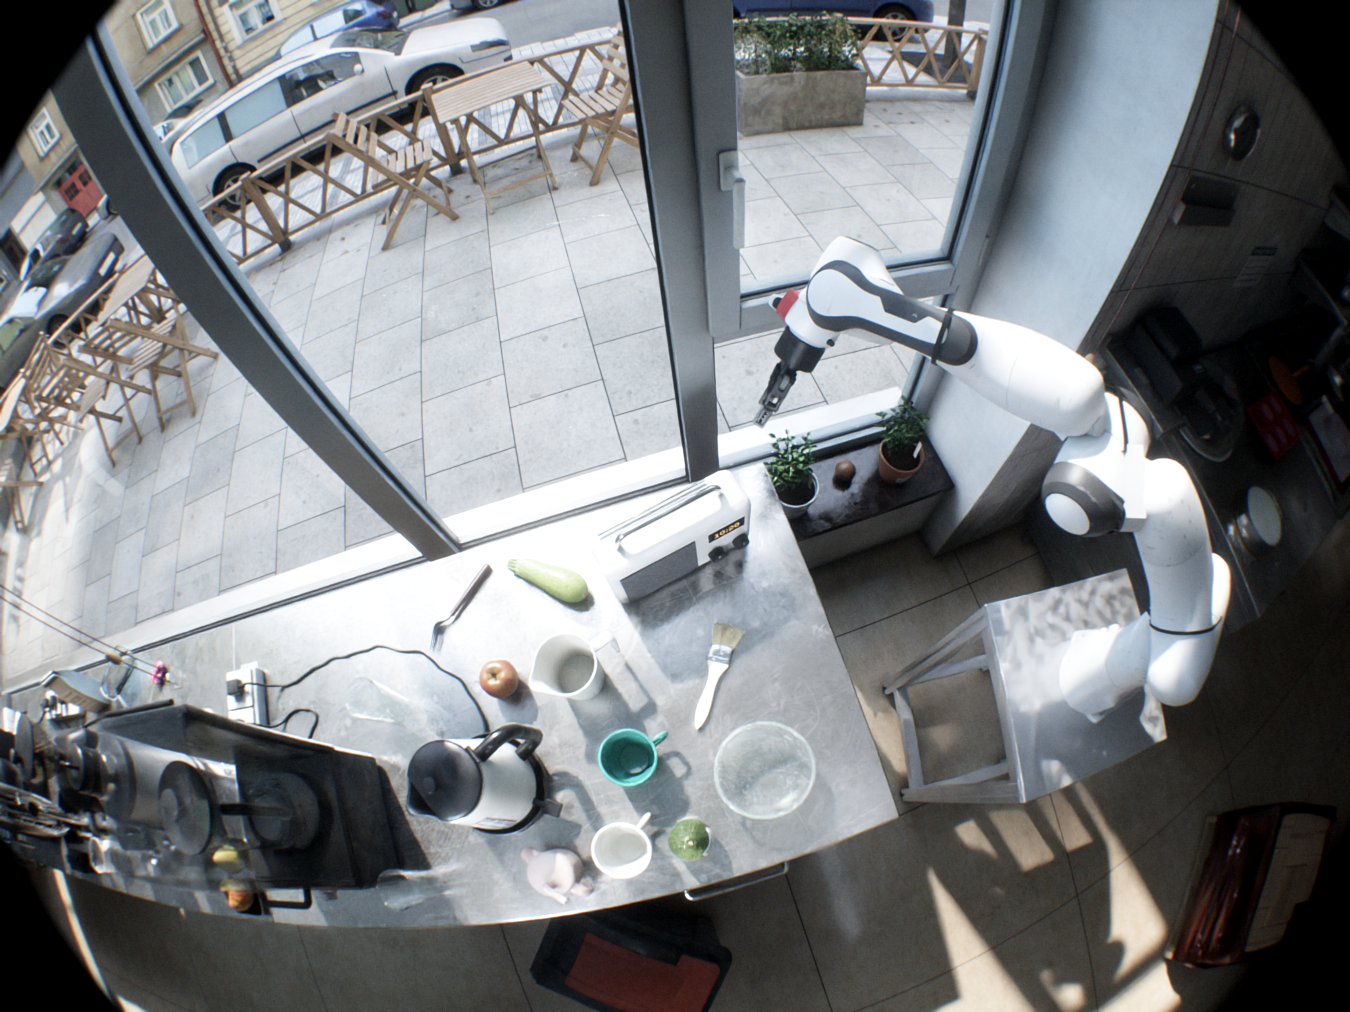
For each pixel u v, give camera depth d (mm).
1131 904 1167
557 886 711
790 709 906
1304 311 1132
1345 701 1178
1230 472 951
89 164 336
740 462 1637
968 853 1409
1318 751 1139
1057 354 554
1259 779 1218
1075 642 901
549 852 747
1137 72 464
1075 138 684
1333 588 1475
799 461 1411
